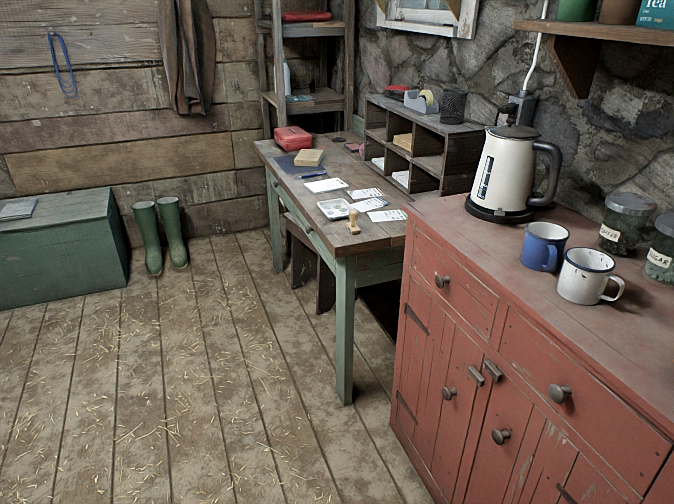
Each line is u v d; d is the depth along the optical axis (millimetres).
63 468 1568
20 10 2128
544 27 987
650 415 654
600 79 1132
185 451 1628
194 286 2559
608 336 778
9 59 2200
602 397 749
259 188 3014
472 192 1204
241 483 1521
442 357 1238
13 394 1859
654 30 781
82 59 2308
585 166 1221
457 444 1246
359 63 2387
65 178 2566
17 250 2232
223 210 2999
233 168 2890
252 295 2462
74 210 2347
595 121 1155
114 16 2271
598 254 875
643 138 1048
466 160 1451
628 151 1090
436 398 1315
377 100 1787
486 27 1436
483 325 1030
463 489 1259
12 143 2391
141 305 2387
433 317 1245
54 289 2390
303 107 2431
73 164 2547
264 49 2619
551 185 1081
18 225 2199
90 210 2346
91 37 2278
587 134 1191
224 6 2443
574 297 857
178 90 2459
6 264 2244
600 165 1170
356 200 1683
